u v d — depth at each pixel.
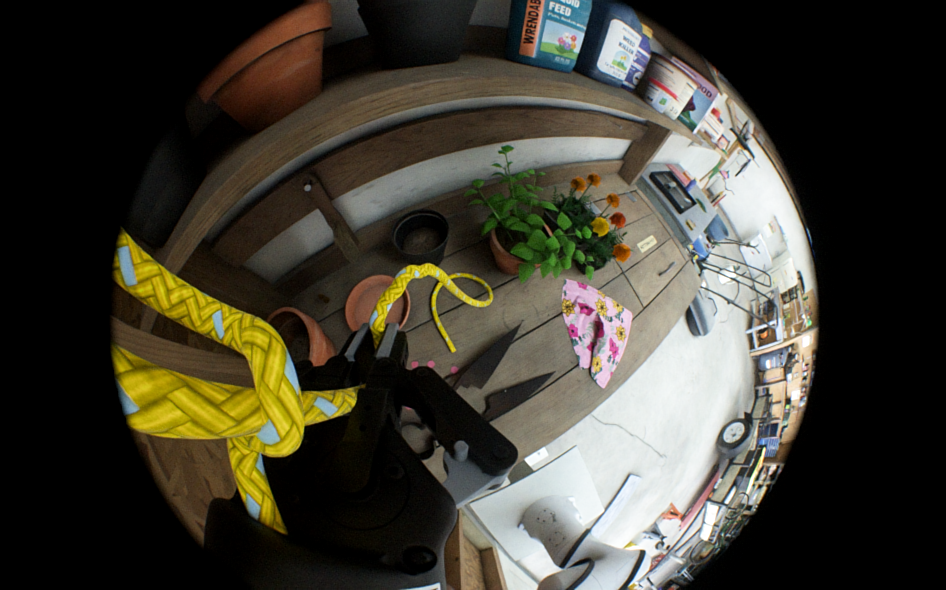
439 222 0.420
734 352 1.326
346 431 0.058
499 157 0.412
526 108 0.272
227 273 0.226
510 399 0.396
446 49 0.082
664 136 0.329
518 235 0.387
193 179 0.052
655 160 0.636
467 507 1.024
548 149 0.433
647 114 0.133
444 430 0.077
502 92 0.101
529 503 0.447
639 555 0.116
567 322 0.445
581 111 0.298
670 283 0.491
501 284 0.467
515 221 0.341
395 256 0.475
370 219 0.415
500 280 0.466
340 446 0.051
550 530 0.317
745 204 1.390
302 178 0.208
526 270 0.372
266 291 0.344
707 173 1.124
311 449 0.054
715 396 1.188
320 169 0.228
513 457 0.060
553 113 0.292
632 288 0.482
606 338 0.411
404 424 0.367
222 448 0.167
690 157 0.679
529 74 0.094
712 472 0.890
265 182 0.197
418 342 0.427
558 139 0.405
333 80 0.102
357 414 0.065
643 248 0.518
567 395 0.405
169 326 0.131
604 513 0.941
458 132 0.285
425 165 0.355
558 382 0.412
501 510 0.441
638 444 1.124
